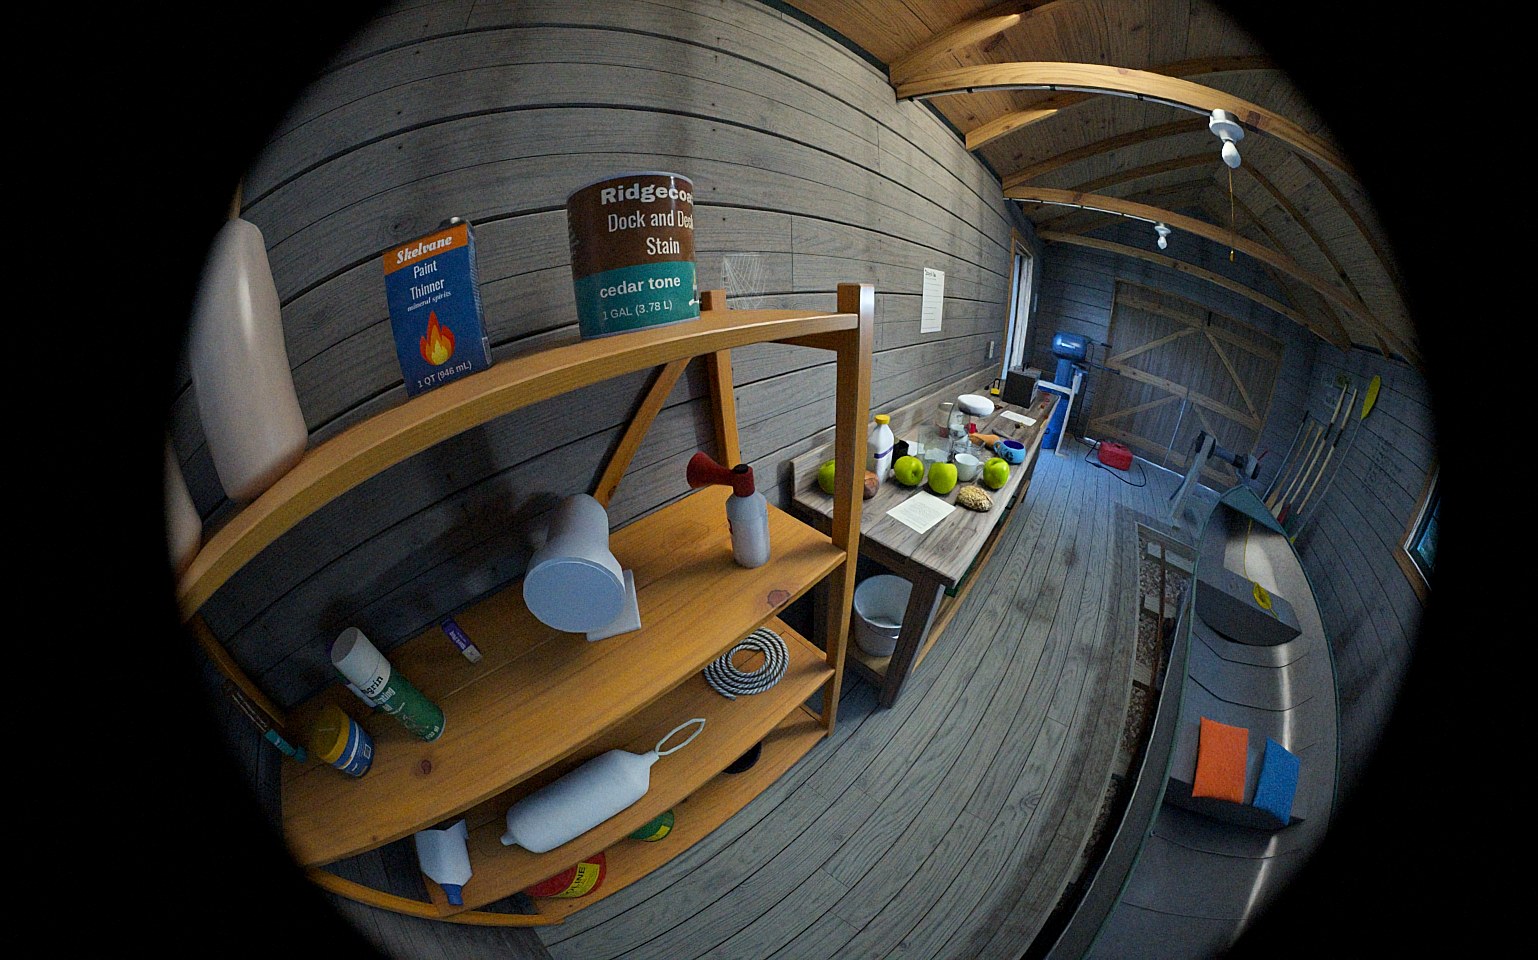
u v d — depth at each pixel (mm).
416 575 374
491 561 494
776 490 1037
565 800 405
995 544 1811
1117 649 1285
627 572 562
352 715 173
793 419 983
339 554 240
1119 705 1021
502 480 480
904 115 799
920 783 966
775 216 682
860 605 1367
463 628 416
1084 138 970
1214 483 2418
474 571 469
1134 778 837
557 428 534
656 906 522
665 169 467
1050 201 1451
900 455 1160
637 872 576
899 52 565
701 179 525
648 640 458
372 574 299
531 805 370
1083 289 2914
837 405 512
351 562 262
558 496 573
